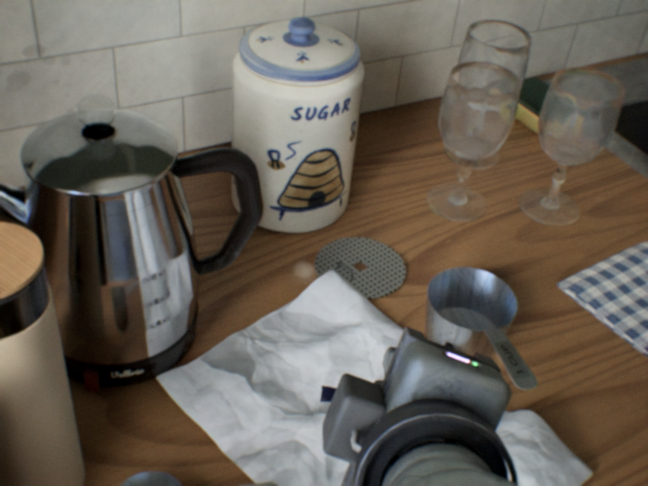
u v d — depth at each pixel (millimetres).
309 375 746
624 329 821
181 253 671
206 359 755
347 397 382
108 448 676
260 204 708
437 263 887
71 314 656
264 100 800
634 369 791
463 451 335
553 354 797
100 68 887
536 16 1155
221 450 683
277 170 846
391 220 938
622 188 1024
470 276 813
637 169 1057
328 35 838
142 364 702
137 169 610
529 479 661
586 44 1242
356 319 798
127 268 635
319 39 826
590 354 801
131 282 643
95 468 661
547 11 1159
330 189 879
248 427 697
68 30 845
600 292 857
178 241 663
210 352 761
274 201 873
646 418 746
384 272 861
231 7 918
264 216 890
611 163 1066
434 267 881
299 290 838
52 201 607
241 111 831
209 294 823
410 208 958
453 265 886
